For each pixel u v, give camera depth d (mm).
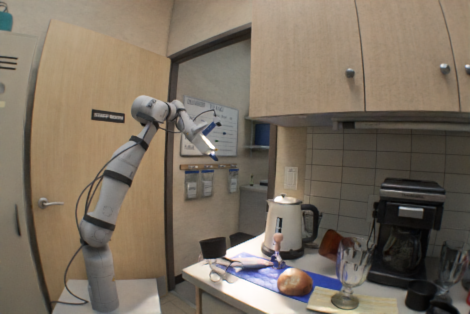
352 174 940
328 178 1010
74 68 1126
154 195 1729
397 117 639
